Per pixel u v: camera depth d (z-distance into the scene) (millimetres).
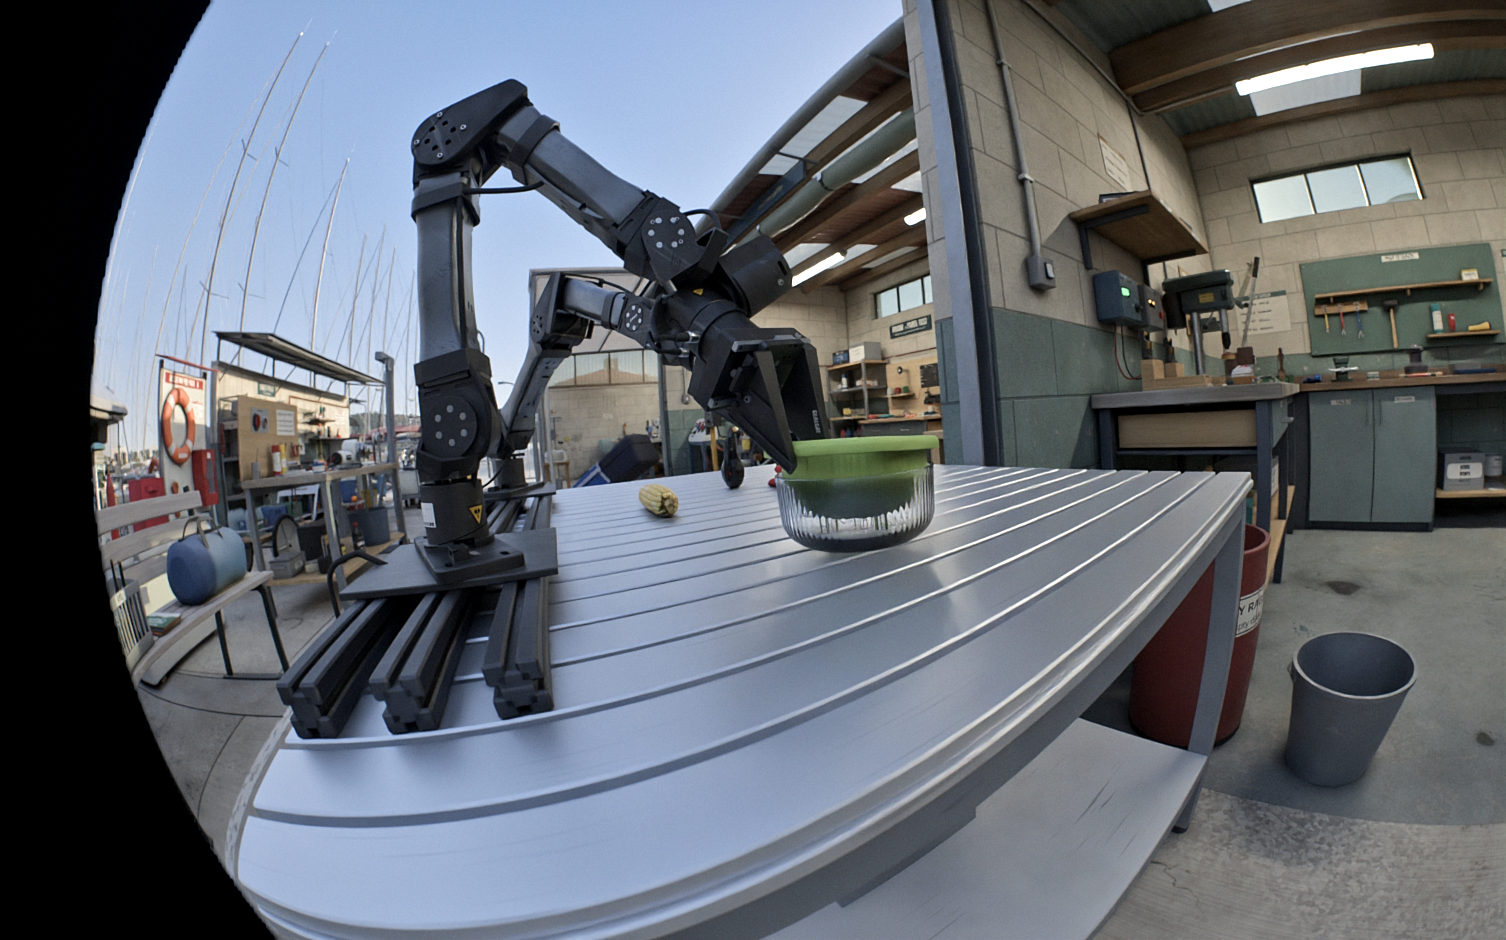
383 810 62
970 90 1126
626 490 994
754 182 2718
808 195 2465
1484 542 1201
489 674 145
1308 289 2526
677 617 291
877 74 1791
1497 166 1149
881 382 6193
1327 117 2124
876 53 1529
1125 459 1636
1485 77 916
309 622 1074
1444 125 1405
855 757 153
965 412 1124
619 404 9732
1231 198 2868
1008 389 1150
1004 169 1200
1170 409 1813
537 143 304
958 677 209
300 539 1390
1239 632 834
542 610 239
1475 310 1553
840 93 1793
